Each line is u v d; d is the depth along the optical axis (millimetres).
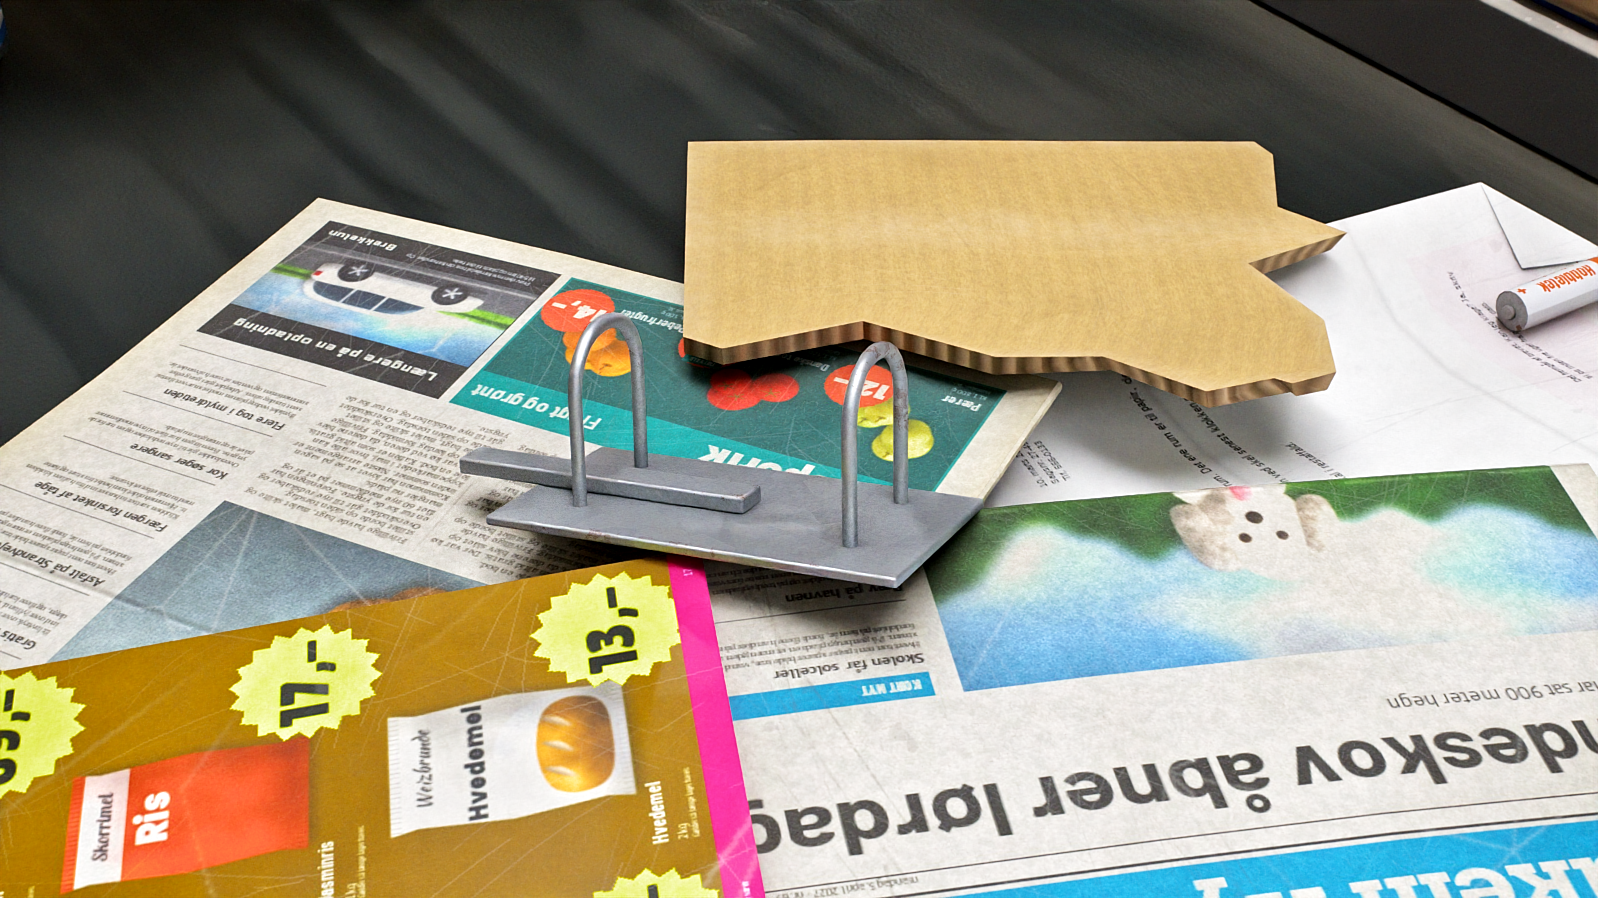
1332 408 721
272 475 658
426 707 548
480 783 528
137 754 545
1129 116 869
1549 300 746
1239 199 769
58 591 617
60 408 689
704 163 790
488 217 805
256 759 540
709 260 720
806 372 685
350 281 739
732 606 578
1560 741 549
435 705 548
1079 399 716
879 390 676
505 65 894
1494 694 561
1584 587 597
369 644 566
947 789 530
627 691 546
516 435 668
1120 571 590
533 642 561
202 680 562
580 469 598
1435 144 856
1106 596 583
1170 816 524
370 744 540
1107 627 574
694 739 533
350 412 681
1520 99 847
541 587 576
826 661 563
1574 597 593
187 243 789
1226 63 905
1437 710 555
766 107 871
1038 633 572
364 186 820
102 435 676
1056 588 584
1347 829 522
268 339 715
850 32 921
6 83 877
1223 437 709
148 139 845
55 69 887
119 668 567
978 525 603
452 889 505
